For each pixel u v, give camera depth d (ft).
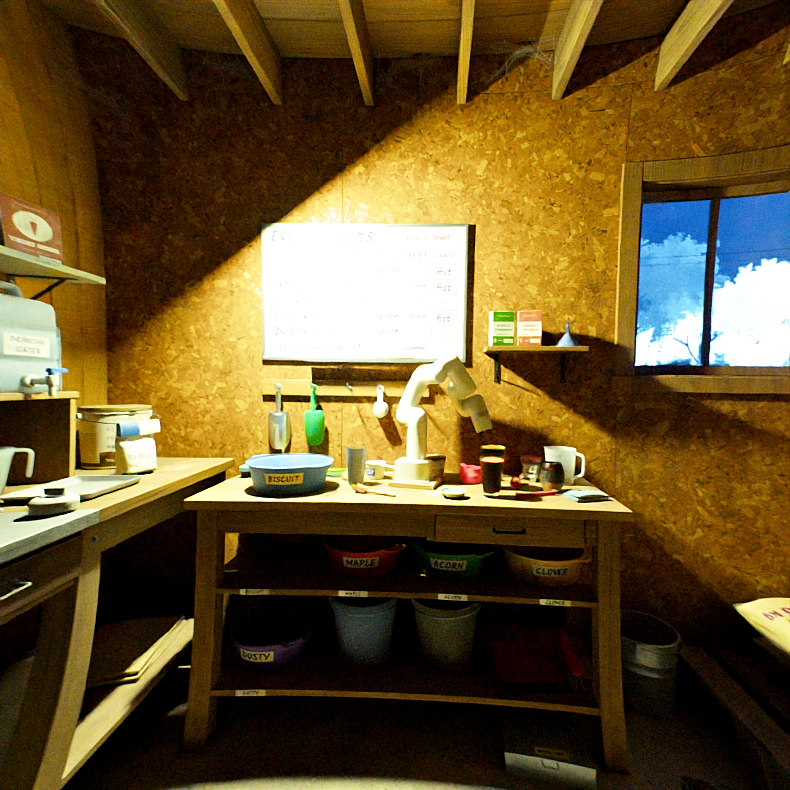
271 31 6.619
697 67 6.780
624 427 6.933
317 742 5.541
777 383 6.760
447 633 5.787
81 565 4.317
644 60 6.808
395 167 7.012
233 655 6.204
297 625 6.650
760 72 6.750
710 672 6.352
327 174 7.064
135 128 7.190
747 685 6.302
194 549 7.308
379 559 5.800
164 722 5.988
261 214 7.130
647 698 6.118
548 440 6.995
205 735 5.584
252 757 5.405
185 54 7.125
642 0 6.273
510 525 5.382
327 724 5.787
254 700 6.210
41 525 3.957
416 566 6.181
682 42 6.237
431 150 6.979
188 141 7.157
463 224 6.923
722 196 7.045
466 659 5.944
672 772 5.484
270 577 5.835
